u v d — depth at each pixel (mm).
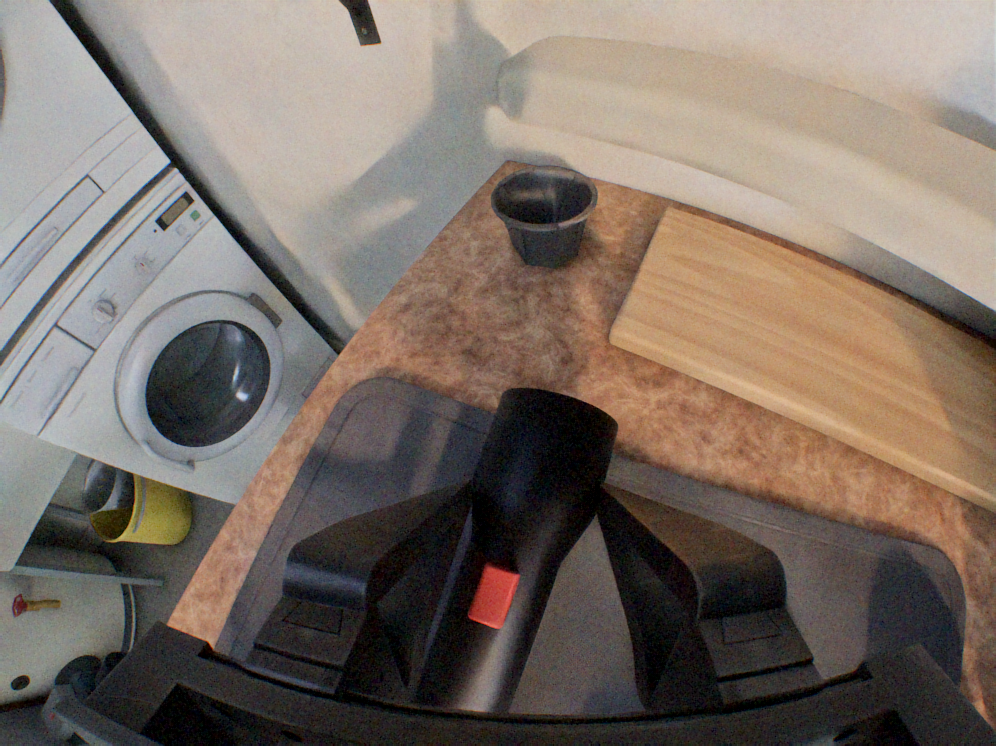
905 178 74
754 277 191
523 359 201
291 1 228
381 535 80
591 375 191
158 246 591
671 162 227
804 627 116
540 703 120
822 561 127
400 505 103
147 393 647
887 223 83
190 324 687
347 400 198
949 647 93
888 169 76
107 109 403
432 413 188
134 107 523
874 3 93
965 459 121
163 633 50
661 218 222
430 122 298
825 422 149
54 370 468
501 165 290
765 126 91
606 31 173
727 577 59
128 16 298
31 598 582
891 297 172
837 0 101
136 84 444
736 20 134
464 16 200
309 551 68
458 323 217
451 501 115
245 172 544
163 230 587
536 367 197
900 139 83
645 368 189
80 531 990
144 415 641
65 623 642
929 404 139
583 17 172
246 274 811
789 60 136
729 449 163
